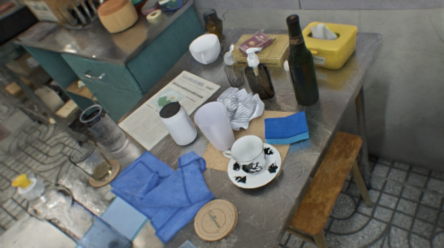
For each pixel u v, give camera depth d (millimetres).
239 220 647
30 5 1725
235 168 726
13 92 2734
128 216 743
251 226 629
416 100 1149
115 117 1745
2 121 2964
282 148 735
